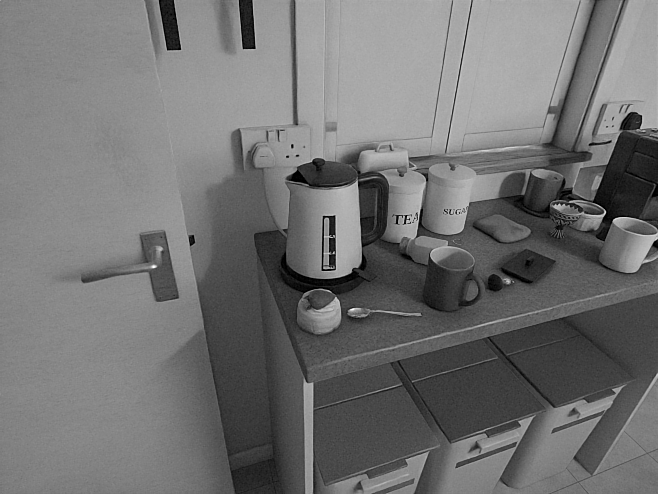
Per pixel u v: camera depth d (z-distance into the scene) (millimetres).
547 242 989
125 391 899
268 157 860
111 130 634
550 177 1137
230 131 861
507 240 976
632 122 1159
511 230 1001
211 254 993
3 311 721
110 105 616
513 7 1005
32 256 690
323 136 934
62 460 940
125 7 564
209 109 826
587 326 1357
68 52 568
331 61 925
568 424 1211
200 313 860
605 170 1069
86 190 666
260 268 979
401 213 929
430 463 1158
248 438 1391
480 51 1032
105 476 1012
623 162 1020
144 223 724
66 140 621
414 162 1106
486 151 1198
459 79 1052
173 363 904
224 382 1222
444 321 741
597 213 1064
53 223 674
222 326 1114
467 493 1247
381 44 945
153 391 925
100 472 999
